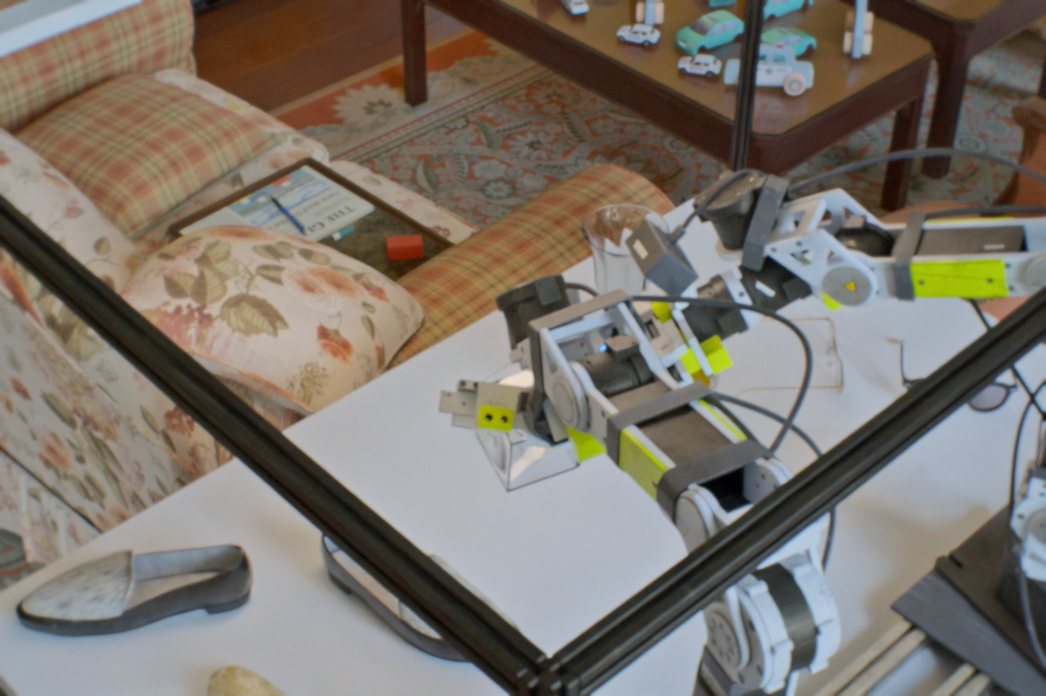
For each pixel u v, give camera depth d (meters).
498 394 1.442
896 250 1.436
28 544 2.840
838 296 1.452
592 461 1.855
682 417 1.199
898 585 1.709
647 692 1.599
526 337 1.338
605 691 1.599
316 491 0.806
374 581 1.686
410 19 3.933
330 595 1.695
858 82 3.367
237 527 1.769
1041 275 1.355
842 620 1.672
